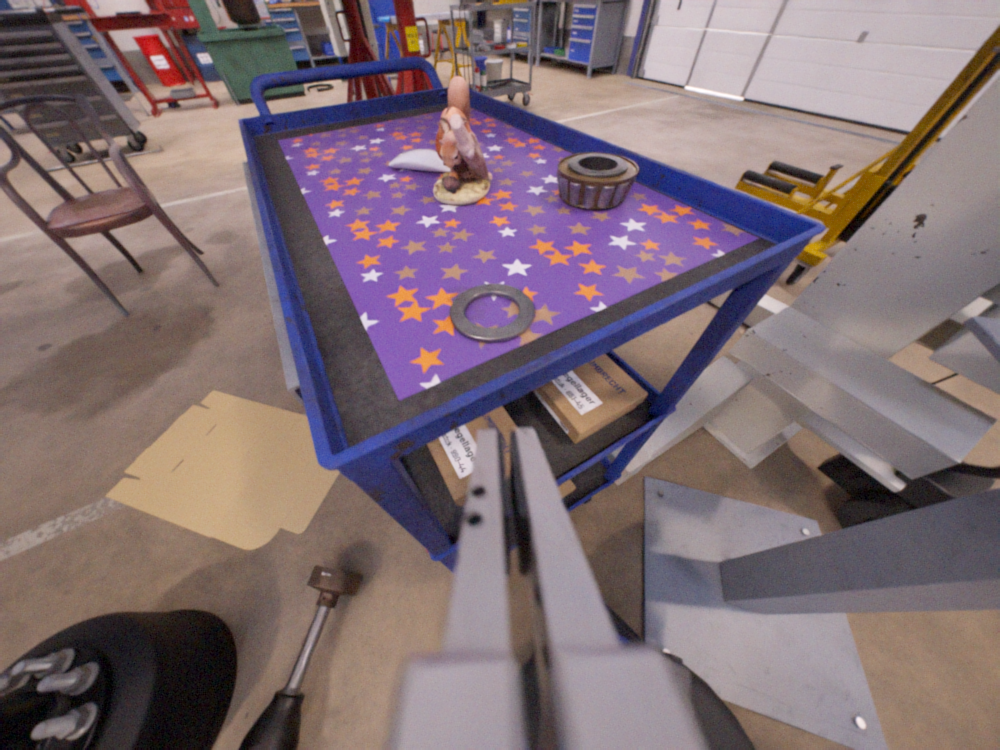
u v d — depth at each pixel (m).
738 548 0.943
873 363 0.693
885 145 2.999
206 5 4.104
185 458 1.180
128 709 0.601
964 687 0.760
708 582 0.893
